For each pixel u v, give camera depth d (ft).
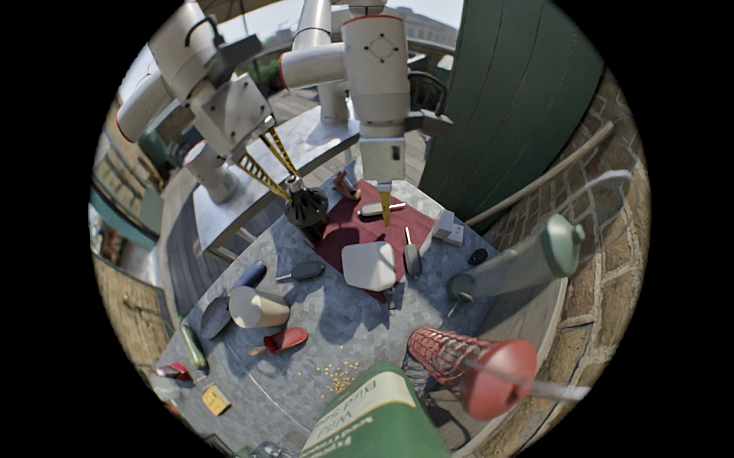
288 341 0.888
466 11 0.710
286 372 0.766
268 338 0.842
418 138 6.334
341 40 6.626
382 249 0.842
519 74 0.914
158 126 4.283
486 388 0.192
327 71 0.692
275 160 1.924
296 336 0.913
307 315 1.002
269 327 0.930
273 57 8.615
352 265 1.003
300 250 1.235
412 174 5.347
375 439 0.168
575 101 0.546
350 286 1.113
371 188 1.510
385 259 0.834
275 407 0.573
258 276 1.080
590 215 0.446
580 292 0.324
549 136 1.082
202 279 3.474
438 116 0.648
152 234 3.569
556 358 0.230
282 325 0.950
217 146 0.473
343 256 1.089
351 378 0.784
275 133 0.668
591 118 0.438
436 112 0.646
